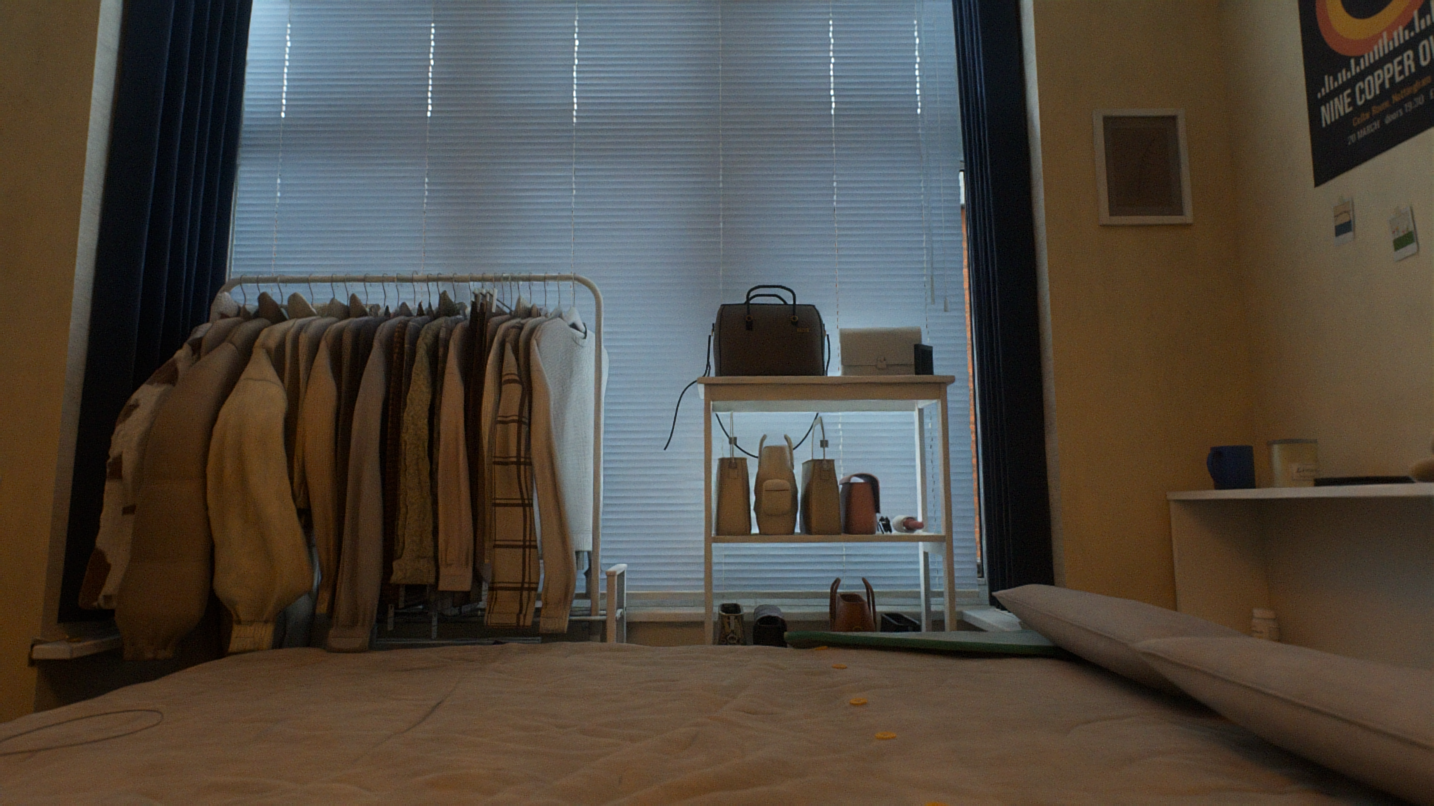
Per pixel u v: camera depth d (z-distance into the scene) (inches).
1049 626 61.61
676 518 98.65
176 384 76.91
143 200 83.88
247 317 87.21
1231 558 74.10
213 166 95.87
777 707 52.11
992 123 84.19
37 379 77.68
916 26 106.42
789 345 88.22
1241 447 70.55
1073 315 78.43
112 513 75.27
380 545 74.86
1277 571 72.51
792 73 105.94
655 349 101.45
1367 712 30.97
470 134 104.96
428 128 104.93
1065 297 78.65
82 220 79.94
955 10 95.08
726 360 88.13
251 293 102.18
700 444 99.65
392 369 83.27
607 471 99.56
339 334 82.68
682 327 101.74
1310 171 69.65
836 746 42.53
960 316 101.72
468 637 95.95
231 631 79.49
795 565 98.15
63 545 77.40
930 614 92.42
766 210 103.60
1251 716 36.96
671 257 102.80
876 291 102.29
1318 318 68.81
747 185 104.11
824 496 85.00
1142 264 79.05
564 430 86.40
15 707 73.94
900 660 66.03
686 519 98.73
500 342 81.31
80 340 79.60
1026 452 79.42
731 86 105.72
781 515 84.09
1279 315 73.62
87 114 80.98
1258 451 76.61
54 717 49.03
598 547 86.65
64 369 77.80
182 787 37.33
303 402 79.88
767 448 86.39
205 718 48.64
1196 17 82.23
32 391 77.53
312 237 103.02
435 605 78.39
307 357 80.73
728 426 100.25
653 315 102.01
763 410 96.35
